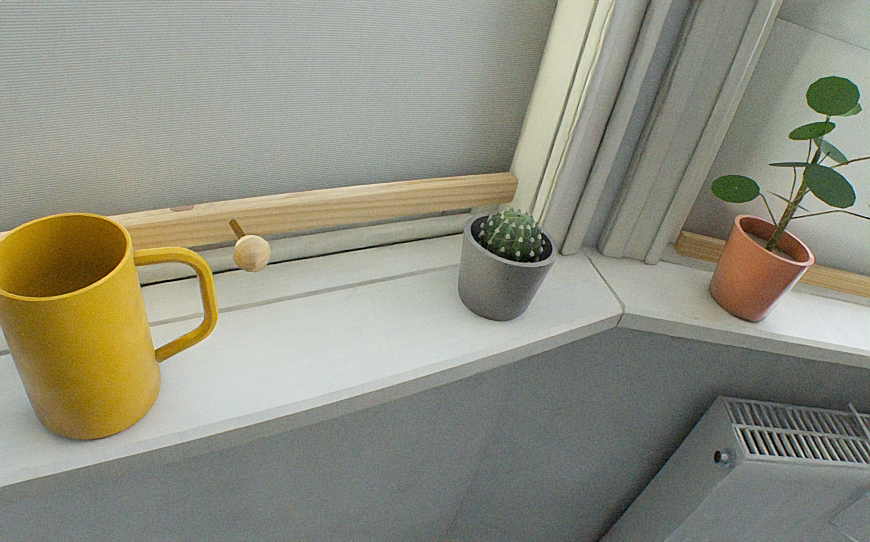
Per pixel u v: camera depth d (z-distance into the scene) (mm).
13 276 266
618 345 678
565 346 683
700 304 535
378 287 460
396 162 434
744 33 431
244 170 370
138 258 275
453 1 368
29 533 437
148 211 348
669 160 512
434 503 856
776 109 505
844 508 661
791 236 524
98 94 287
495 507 923
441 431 705
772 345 523
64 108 281
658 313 510
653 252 571
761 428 642
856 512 680
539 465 840
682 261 603
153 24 280
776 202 568
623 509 918
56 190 306
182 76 308
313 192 407
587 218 537
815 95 397
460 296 462
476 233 464
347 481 665
